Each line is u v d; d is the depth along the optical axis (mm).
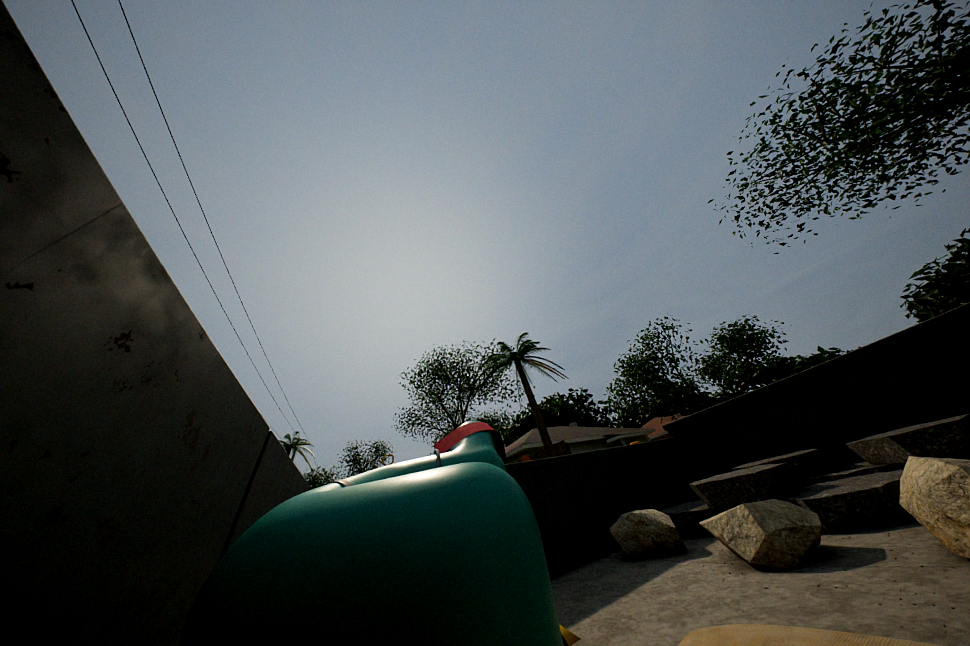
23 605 87
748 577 567
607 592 680
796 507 630
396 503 114
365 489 128
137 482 132
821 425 1186
